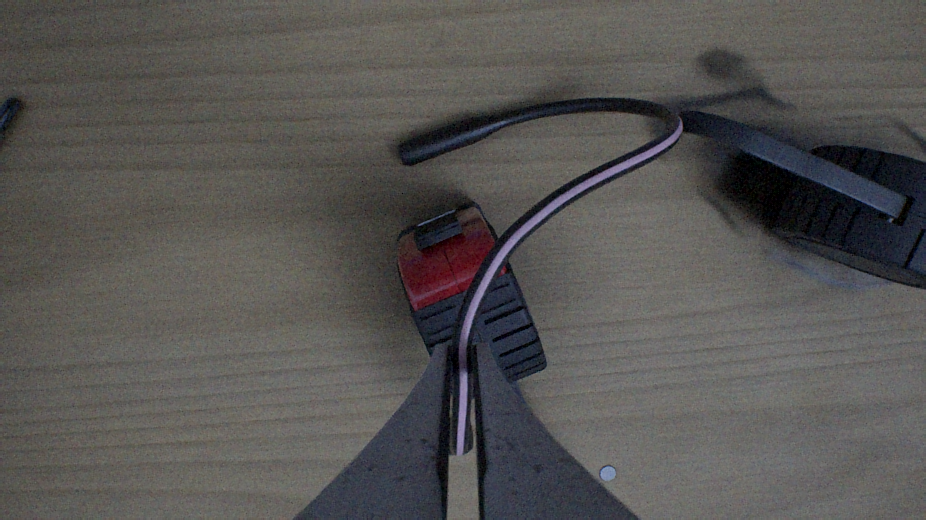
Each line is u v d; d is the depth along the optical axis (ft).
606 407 0.938
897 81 0.887
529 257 0.896
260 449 0.917
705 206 0.899
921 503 0.995
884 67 0.882
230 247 0.869
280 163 0.856
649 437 0.950
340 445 0.923
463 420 0.586
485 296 0.553
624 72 0.863
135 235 0.859
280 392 0.906
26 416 0.890
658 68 0.865
